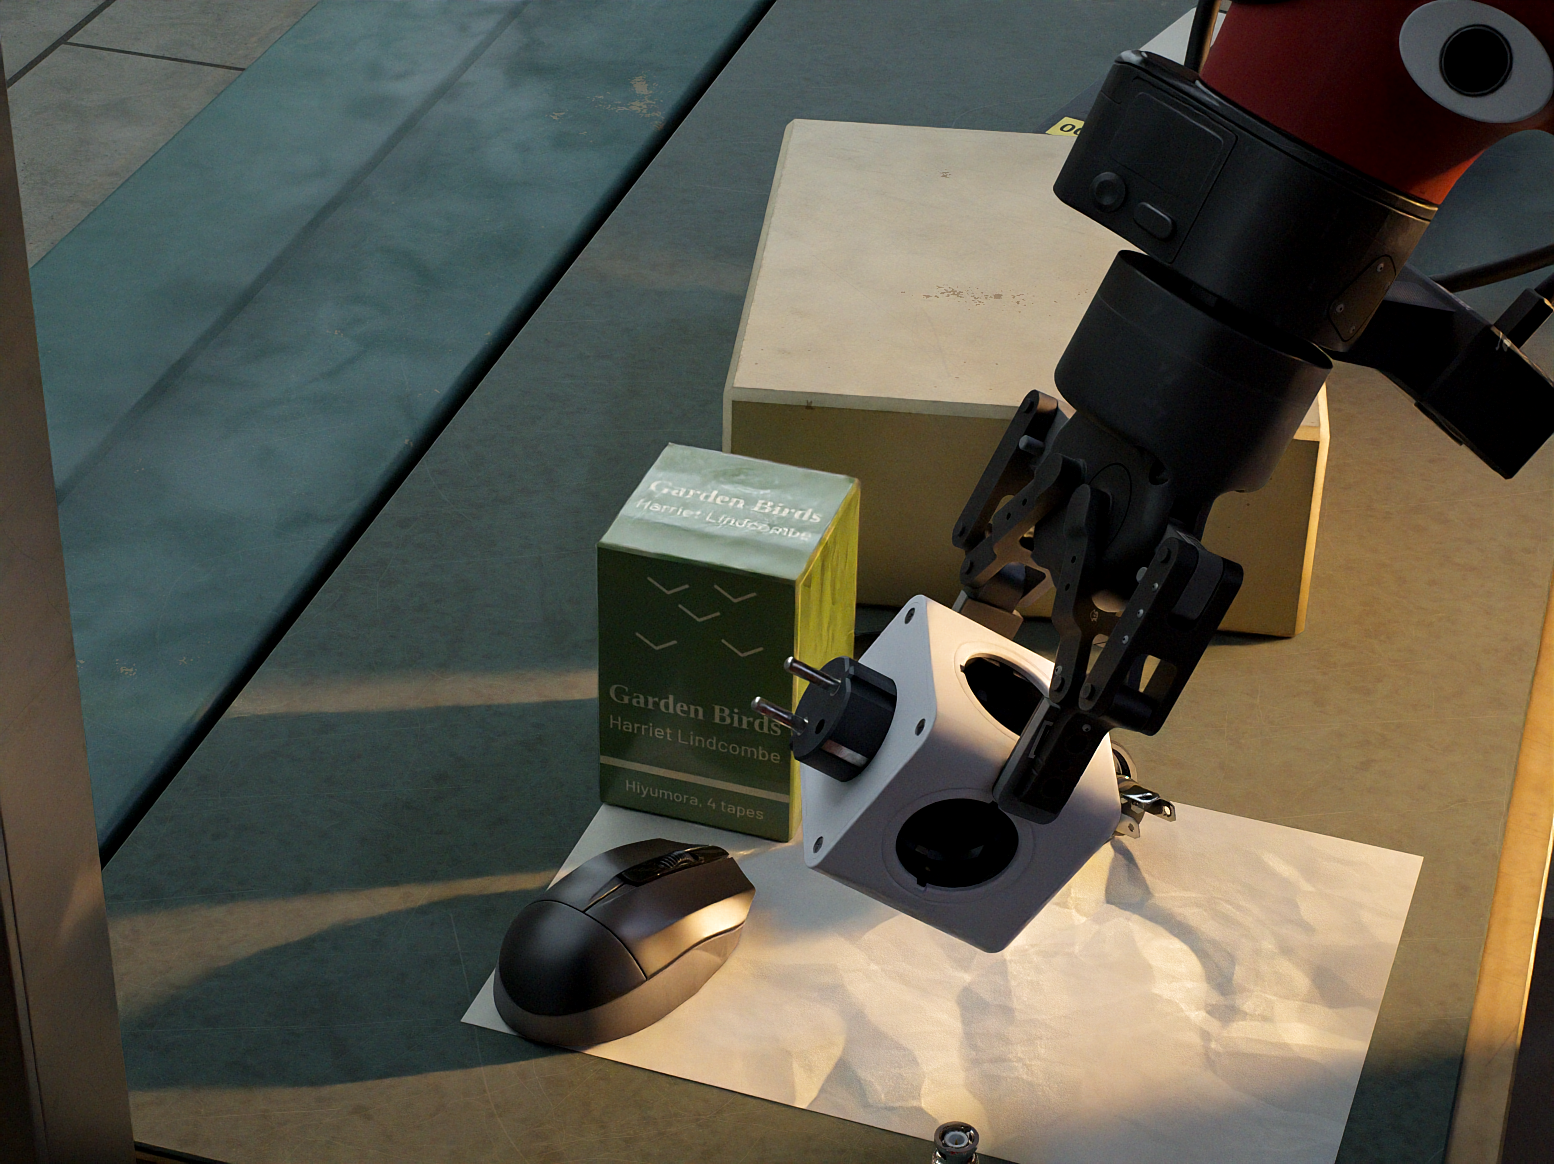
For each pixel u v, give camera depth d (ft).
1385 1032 3.635
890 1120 3.496
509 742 4.068
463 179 5.413
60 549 2.904
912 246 4.523
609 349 4.928
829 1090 3.535
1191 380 3.143
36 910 2.988
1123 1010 3.656
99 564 4.397
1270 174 3.080
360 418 4.741
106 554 4.419
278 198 5.340
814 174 4.709
